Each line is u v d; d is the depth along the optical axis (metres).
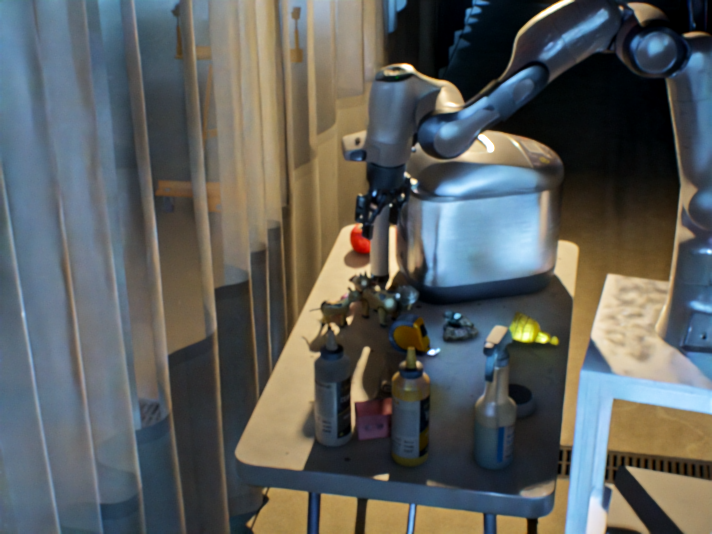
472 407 2.222
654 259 4.305
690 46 2.147
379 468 2.065
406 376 1.995
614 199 4.749
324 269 2.697
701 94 2.201
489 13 6.988
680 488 2.781
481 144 2.523
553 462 2.076
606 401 2.823
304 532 3.033
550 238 2.545
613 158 5.108
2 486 3.202
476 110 2.158
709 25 4.177
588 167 5.027
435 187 2.434
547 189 2.476
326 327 2.477
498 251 2.508
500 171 2.434
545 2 7.179
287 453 2.104
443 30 5.854
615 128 5.407
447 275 2.507
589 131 5.378
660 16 2.155
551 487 2.017
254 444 2.127
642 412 3.479
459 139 2.169
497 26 6.765
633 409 3.492
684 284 2.393
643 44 2.113
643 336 2.479
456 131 2.161
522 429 2.161
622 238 4.452
